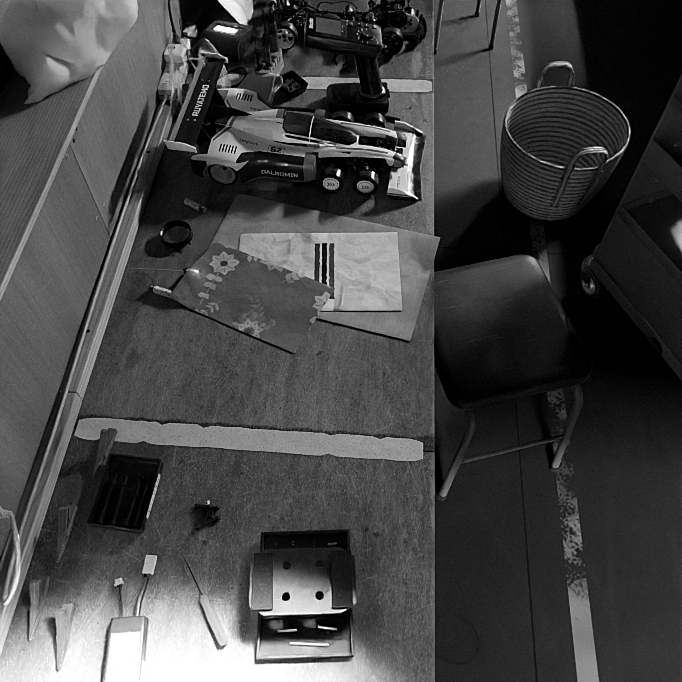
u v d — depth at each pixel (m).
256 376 1.132
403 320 1.191
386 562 0.962
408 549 0.972
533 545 1.729
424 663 0.890
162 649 0.901
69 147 1.076
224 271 1.254
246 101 1.404
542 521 1.763
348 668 0.887
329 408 1.098
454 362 1.508
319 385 1.122
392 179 1.364
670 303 1.798
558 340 1.537
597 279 2.087
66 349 1.108
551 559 1.709
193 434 1.074
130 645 0.881
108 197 1.242
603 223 2.336
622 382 1.989
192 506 1.009
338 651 0.892
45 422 1.051
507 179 2.258
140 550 0.974
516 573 1.691
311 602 0.861
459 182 2.452
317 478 1.032
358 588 0.943
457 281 1.633
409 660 0.892
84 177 1.138
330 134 1.343
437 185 2.444
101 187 1.209
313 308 1.204
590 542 1.732
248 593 0.940
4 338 0.919
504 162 2.224
